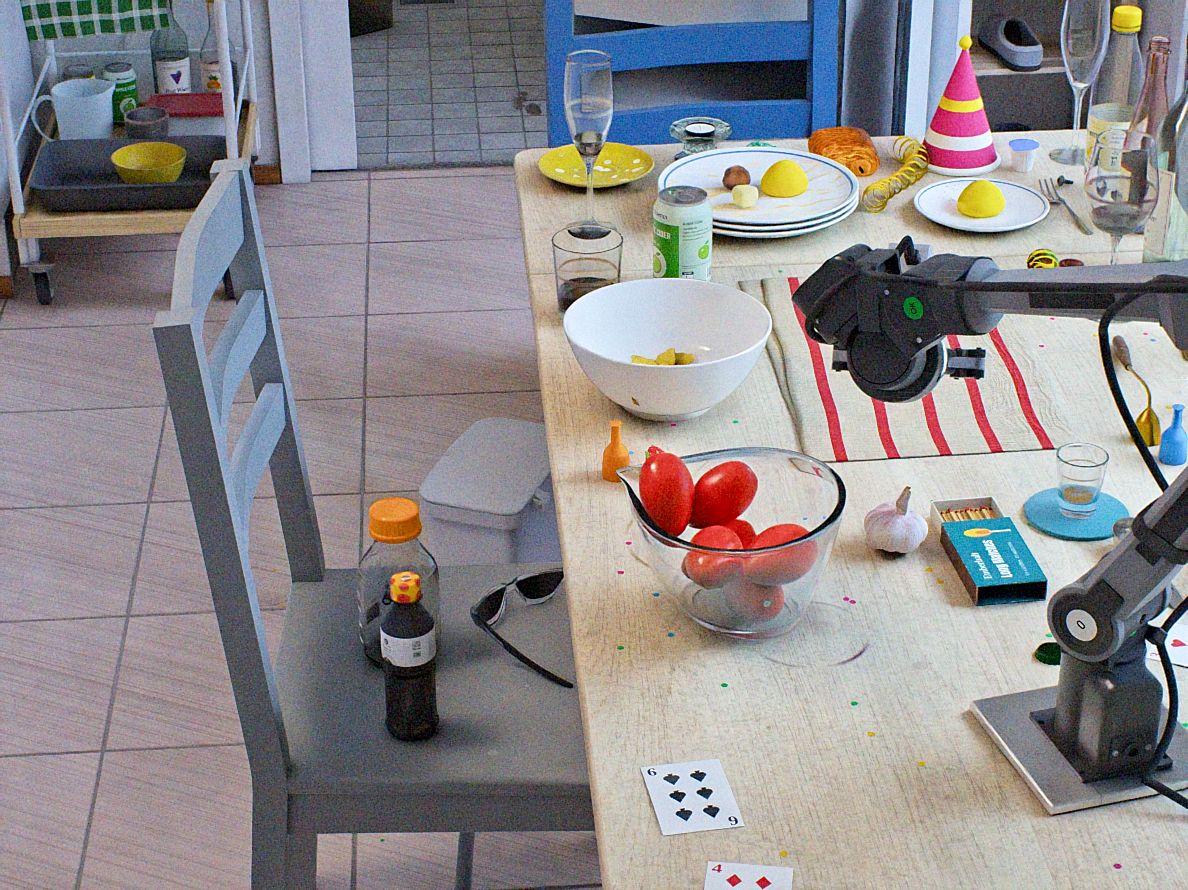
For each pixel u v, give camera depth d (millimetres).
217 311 4368
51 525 3674
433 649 2338
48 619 3435
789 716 1910
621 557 2133
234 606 2226
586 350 2308
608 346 2436
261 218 4760
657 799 1811
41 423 3978
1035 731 1872
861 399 2400
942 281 1753
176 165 4359
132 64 4788
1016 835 1771
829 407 2382
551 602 2604
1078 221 2802
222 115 4583
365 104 5345
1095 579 1759
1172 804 1803
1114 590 1750
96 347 4238
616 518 2196
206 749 3144
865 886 1719
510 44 5713
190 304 2127
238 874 2910
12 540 3634
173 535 3643
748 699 1932
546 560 3245
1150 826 1779
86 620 3429
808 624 2032
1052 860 1744
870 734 1886
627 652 1995
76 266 4557
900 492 2235
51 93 4745
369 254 4596
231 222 2395
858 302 1832
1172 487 1705
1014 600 2060
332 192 4880
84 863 2933
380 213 4778
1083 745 1829
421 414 3995
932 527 2176
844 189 2827
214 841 2969
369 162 5028
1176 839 1765
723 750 1869
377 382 4103
